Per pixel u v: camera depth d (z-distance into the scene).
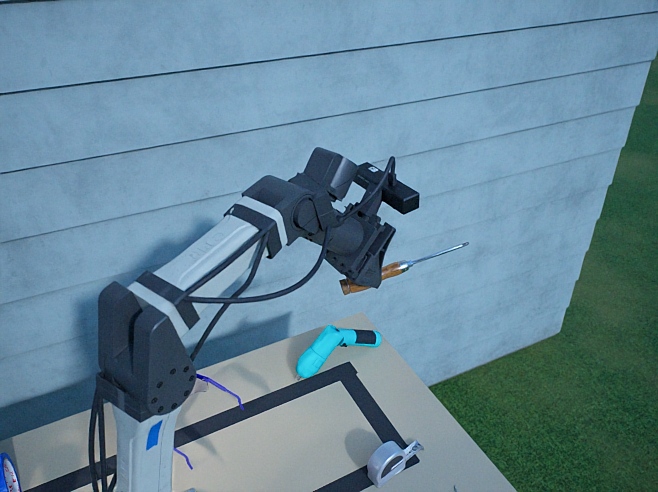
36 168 1.084
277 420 0.990
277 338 1.647
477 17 1.357
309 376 1.057
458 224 1.739
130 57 1.047
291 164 1.339
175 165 1.209
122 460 0.617
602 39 1.597
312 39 1.193
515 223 1.879
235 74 1.163
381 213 1.572
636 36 1.655
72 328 1.306
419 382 1.067
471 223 1.764
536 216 1.913
